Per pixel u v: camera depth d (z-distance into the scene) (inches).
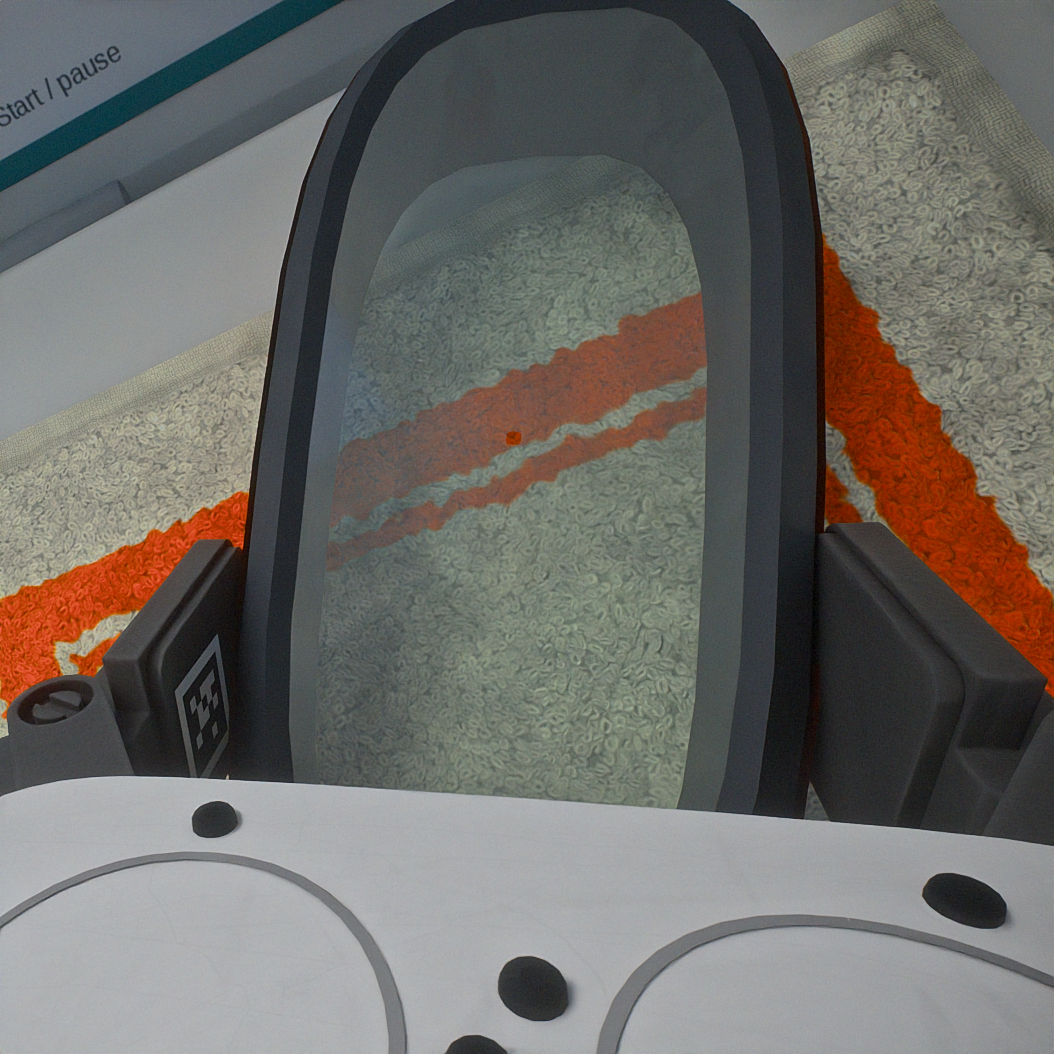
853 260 5.27
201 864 2.20
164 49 7.23
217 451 6.28
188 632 4.16
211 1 7.01
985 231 5.09
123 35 7.06
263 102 7.88
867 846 2.01
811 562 3.92
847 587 3.67
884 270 5.21
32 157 7.74
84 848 2.35
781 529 3.79
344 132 4.84
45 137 7.62
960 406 4.94
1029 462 4.79
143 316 6.88
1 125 7.43
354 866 2.11
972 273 5.06
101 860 2.28
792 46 5.79
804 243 4.14
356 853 2.16
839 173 5.40
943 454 4.92
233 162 6.93
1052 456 4.76
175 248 6.92
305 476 4.61
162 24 7.06
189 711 4.15
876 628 3.39
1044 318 4.91
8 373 7.16
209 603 4.46
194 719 4.22
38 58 7.05
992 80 5.24
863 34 5.53
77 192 8.18
